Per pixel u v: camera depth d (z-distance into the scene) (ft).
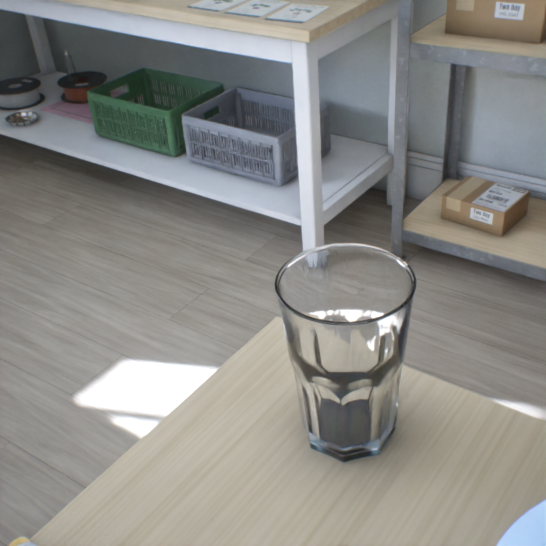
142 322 6.983
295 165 7.788
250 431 1.715
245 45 6.453
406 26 6.243
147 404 6.062
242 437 1.702
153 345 6.687
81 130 9.243
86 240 8.308
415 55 6.334
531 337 6.468
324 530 1.485
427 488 1.555
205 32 6.648
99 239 8.310
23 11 7.991
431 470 1.593
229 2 6.705
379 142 8.624
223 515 1.530
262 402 1.791
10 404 6.180
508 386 5.986
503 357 6.274
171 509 1.551
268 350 1.950
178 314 7.051
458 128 7.817
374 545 1.452
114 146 8.788
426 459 1.618
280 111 8.396
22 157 10.261
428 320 6.742
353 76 8.392
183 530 1.507
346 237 8.024
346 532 1.479
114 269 7.777
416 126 8.232
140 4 6.823
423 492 1.547
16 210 8.992
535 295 6.961
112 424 5.903
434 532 1.469
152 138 8.499
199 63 9.677
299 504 1.540
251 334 6.728
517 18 6.020
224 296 7.249
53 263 7.948
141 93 9.439
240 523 1.511
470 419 1.707
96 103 8.765
